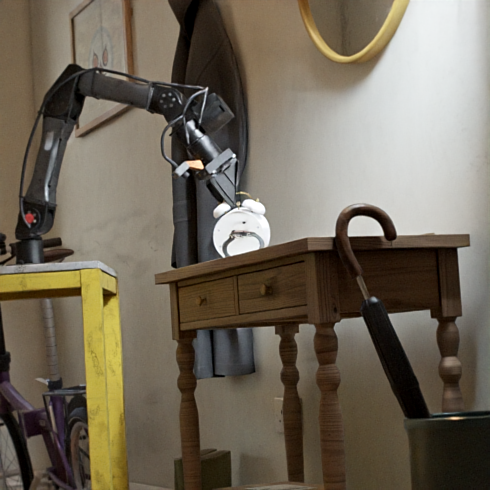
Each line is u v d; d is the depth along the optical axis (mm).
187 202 3672
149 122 4260
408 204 2848
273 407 3477
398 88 2874
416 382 2394
